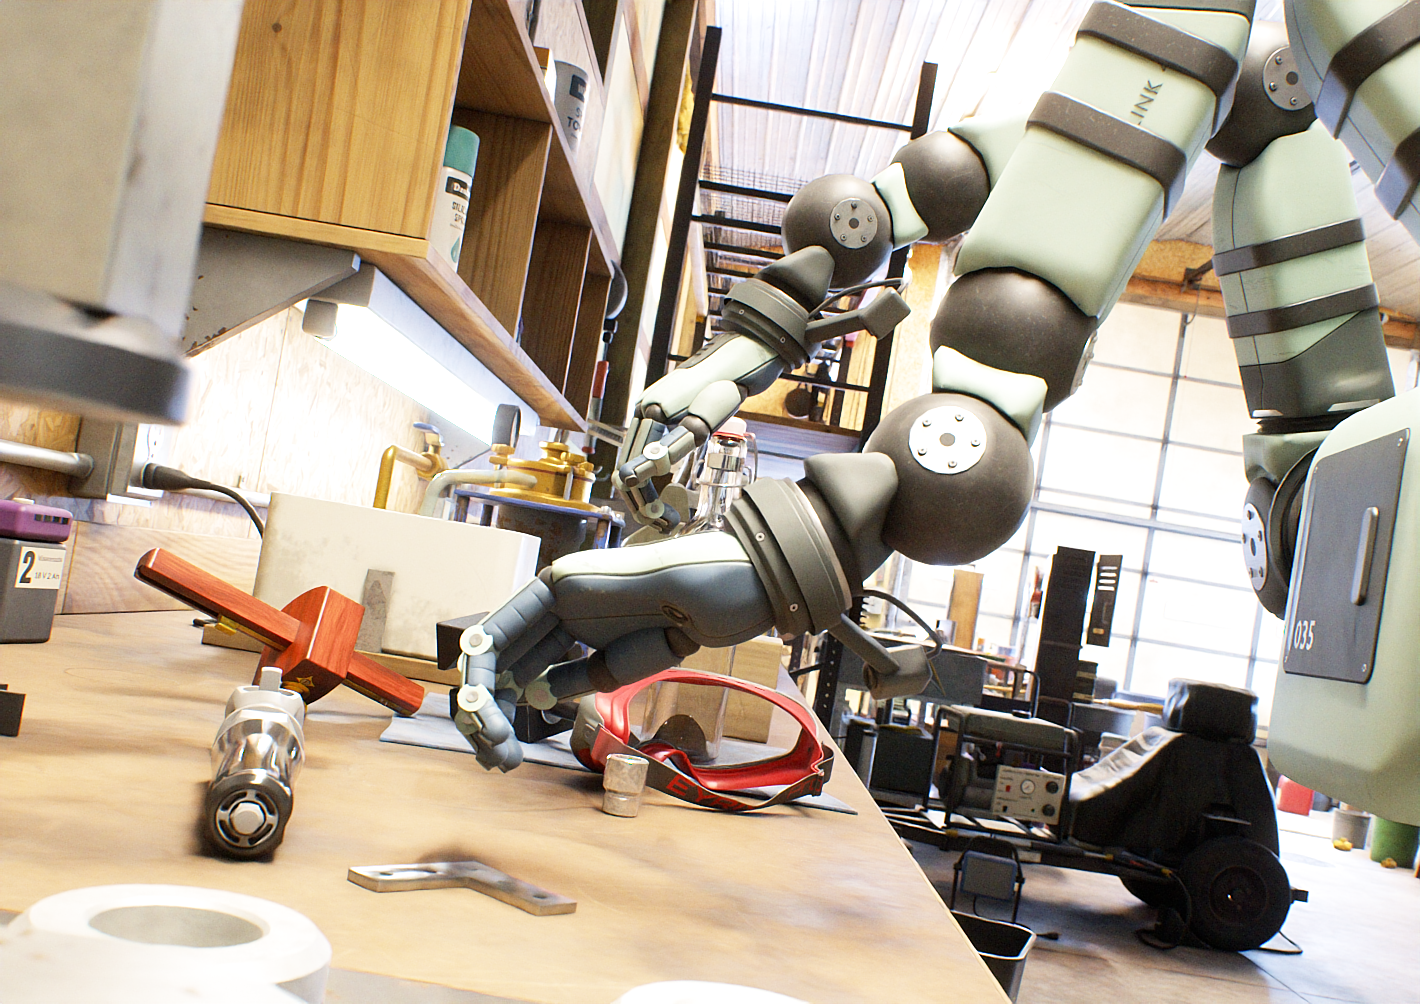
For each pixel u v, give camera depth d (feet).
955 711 18.163
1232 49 1.799
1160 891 19.571
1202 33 1.798
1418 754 2.026
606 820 2.366
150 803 1.911
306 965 1.087
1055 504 42.033
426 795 2.317
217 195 4.554
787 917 1.870
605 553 1.803
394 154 4.558
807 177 35.589
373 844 1.890
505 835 2.098
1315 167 2.885
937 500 1.749
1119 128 1.812
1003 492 1.761
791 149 33.314
